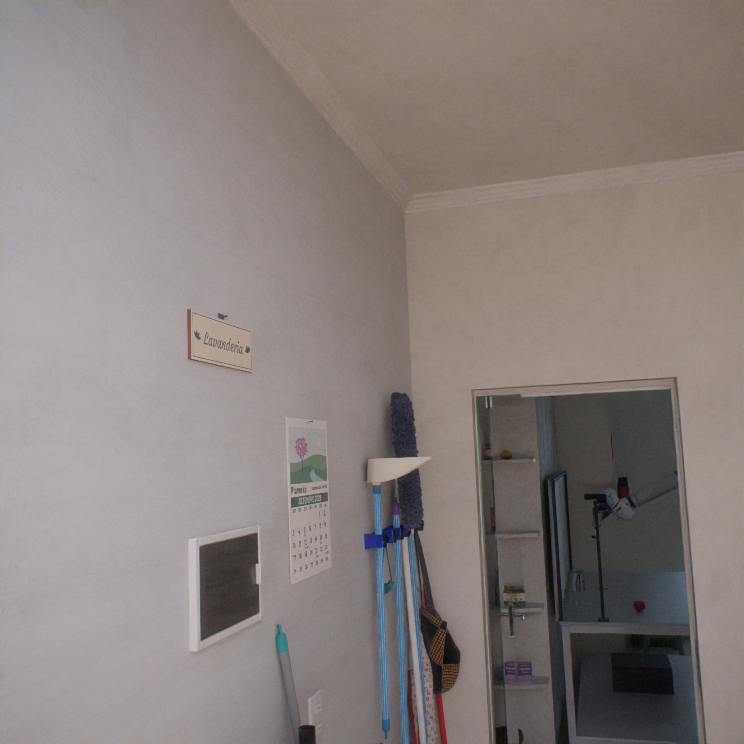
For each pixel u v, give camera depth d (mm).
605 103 2557
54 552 1126
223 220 1723
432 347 3352
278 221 2031
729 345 3015
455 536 3250
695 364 3044
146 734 1315
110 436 1273
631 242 3155
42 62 1173
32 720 1062
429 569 3269
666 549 7535
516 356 3246
